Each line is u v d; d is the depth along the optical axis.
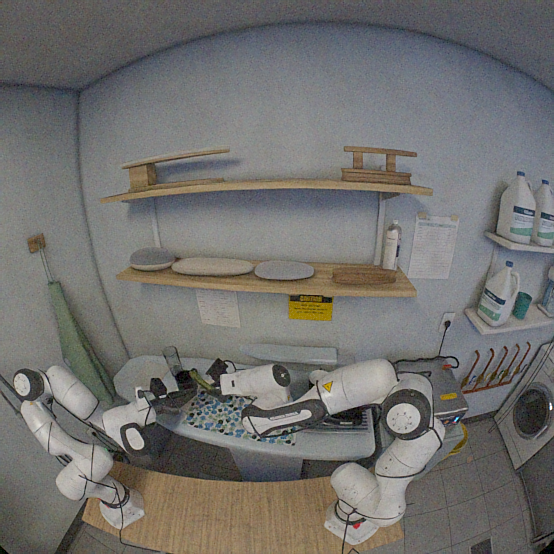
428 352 1.069
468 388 1.111
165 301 1.223
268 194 0.930
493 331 0.753
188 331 1.271
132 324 1.357
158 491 0.595
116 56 0.666
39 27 0.230
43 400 0.441
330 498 0.605
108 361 1.285
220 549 0.392
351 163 0.832
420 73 0.635
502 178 0.700
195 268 0.879
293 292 0.795
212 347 1.282
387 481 0.356
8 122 0.488
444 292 0.940
